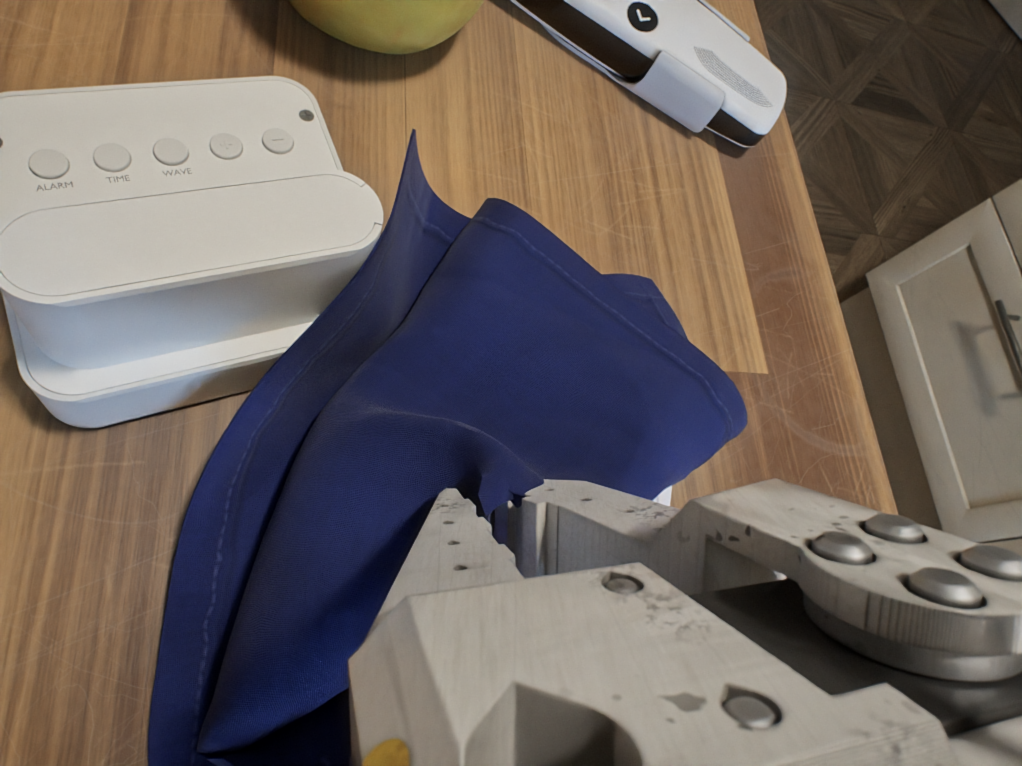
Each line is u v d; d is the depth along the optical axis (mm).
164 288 117
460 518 110
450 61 222
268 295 134
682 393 161
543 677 52
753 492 85
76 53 178
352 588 124
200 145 159
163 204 122
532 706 51
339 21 191
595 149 230
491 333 163
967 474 1207
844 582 61
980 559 63
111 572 137
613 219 220
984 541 1166
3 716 123
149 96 160
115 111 155
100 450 145
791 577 70
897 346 1353
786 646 63
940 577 59
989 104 2199
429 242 184
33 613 131
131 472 146
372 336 156
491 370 160
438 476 134
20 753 122
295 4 196
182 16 194
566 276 177
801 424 215
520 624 60
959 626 56
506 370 160
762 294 231
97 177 148
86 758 125
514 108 224
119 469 145
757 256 237
